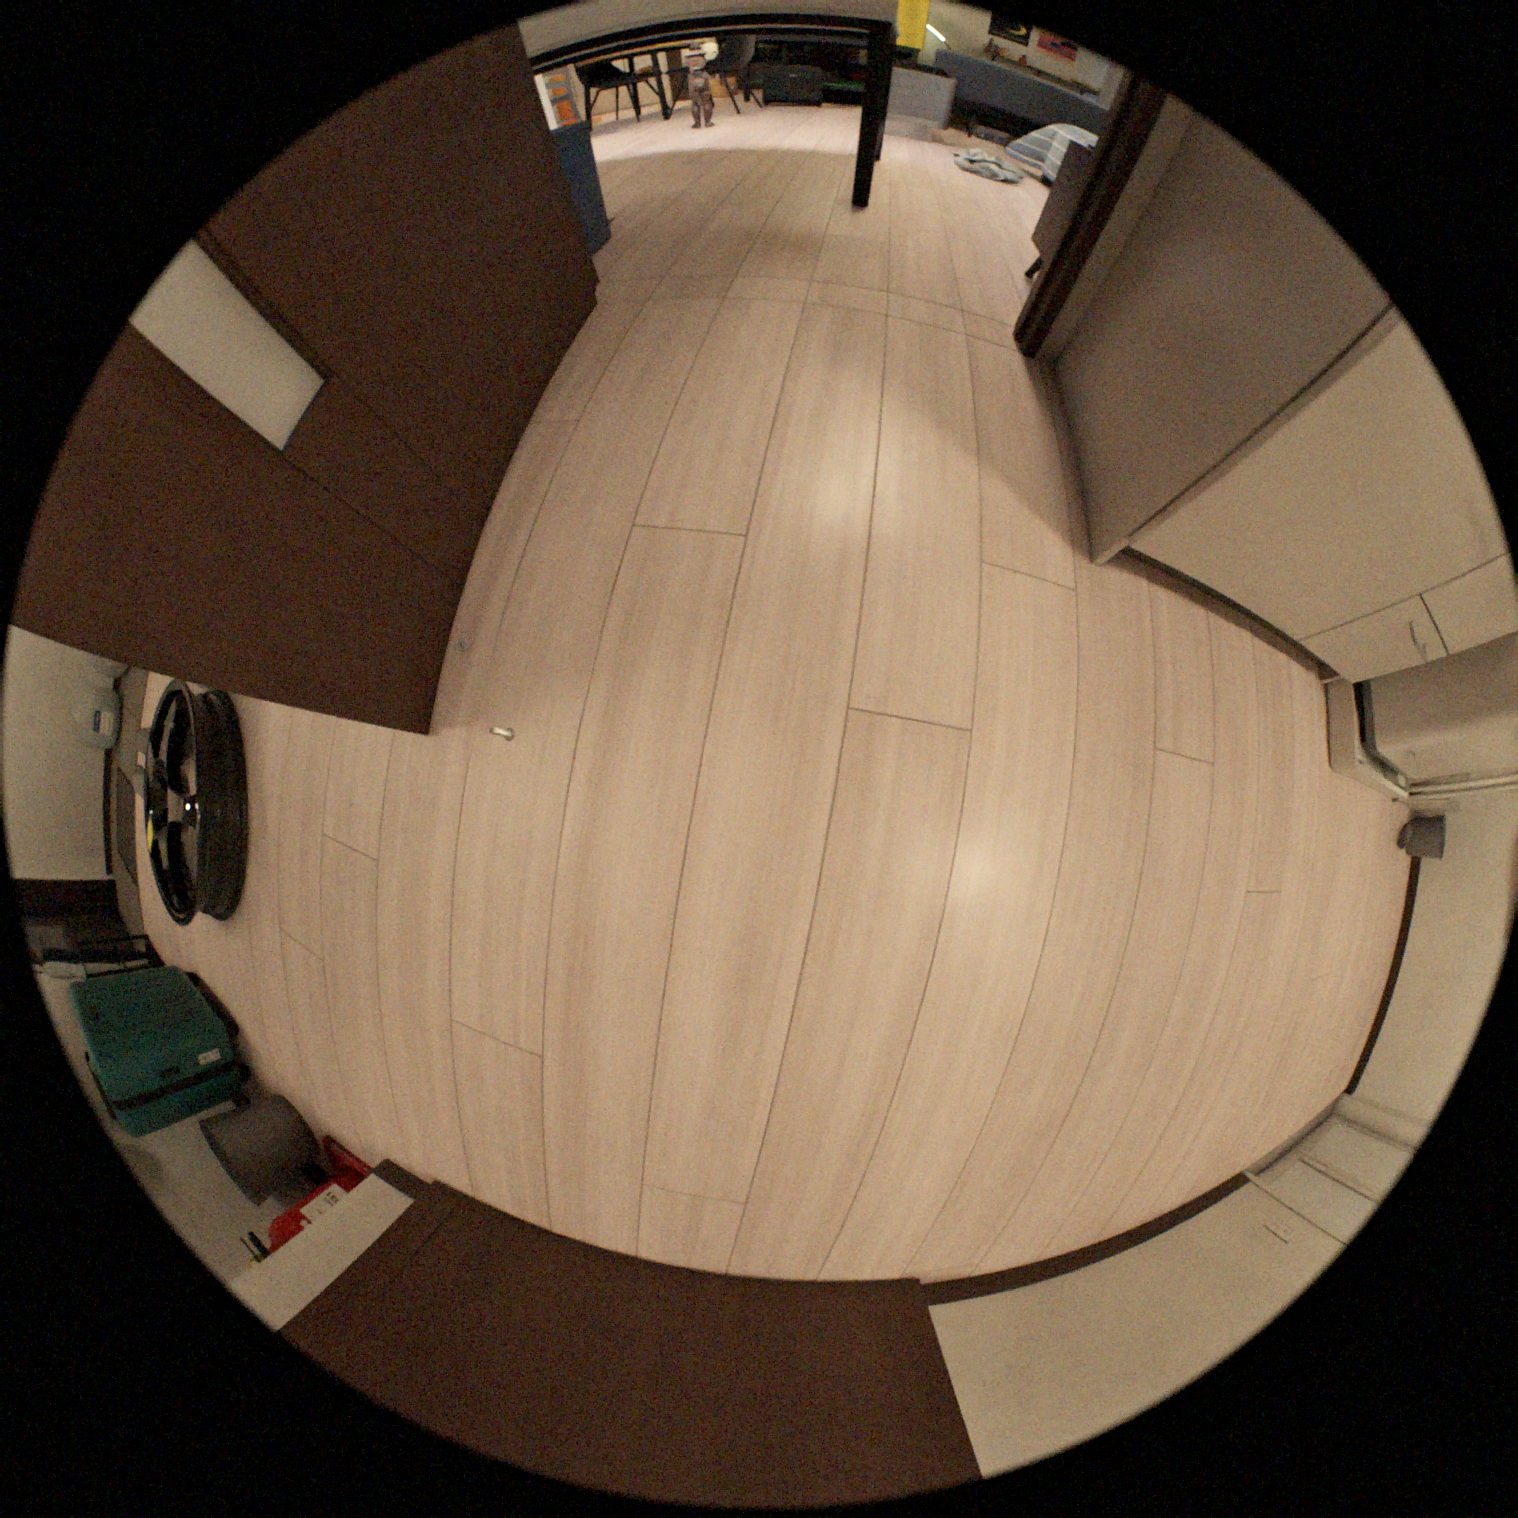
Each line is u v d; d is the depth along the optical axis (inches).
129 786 22.65
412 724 18.90
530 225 12.90
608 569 21.51
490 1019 19.20
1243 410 8.12
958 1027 18.94
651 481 22.04
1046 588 21.14
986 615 21.00
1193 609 21.01
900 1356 9.07
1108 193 7.17
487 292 13.57
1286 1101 15.89
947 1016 19.02
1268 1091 16.51
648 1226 17.56
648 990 19.39
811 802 20.21
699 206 26.54
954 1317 12.46
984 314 23.78
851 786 20.25
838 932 19.59
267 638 9.70
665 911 19.79
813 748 20.45
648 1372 7.35
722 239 25.27
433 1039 19.00
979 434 22.24
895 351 23.07
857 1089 18.68
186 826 16.84
